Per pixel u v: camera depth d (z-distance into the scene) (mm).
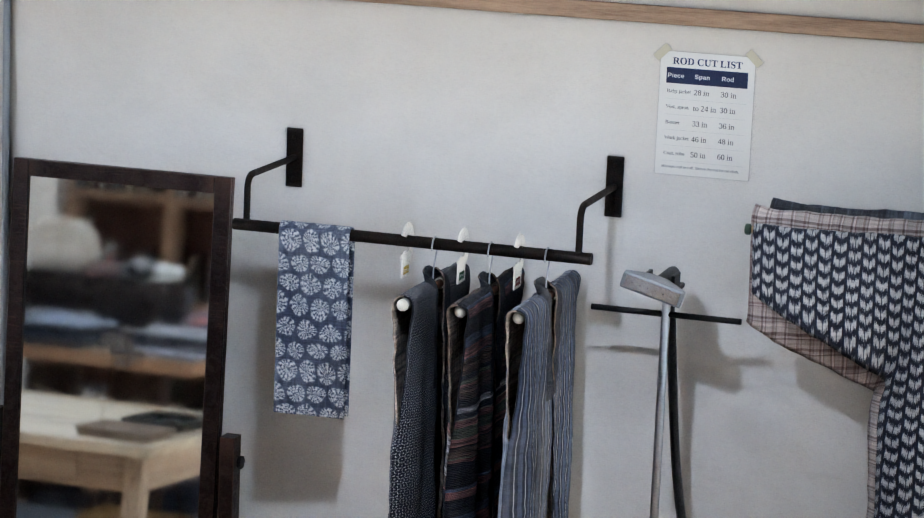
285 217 6405
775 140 6018
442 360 6204
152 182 6227
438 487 6280
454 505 5832
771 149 6025
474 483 5878
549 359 5908
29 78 6544
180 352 6258
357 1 6258
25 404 6391
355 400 6431
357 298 6385
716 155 6063
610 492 6277
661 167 6106
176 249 6235
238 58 6372
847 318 5604
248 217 6102
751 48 5999
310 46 6312
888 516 5652
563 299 5979
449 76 6222
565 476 6130
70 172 6286
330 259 6042
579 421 6271
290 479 6518
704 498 6211
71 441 6365
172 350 6264
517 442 5778
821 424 6098
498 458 6082
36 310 6357
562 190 6187
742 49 6006
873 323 5594
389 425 6416
